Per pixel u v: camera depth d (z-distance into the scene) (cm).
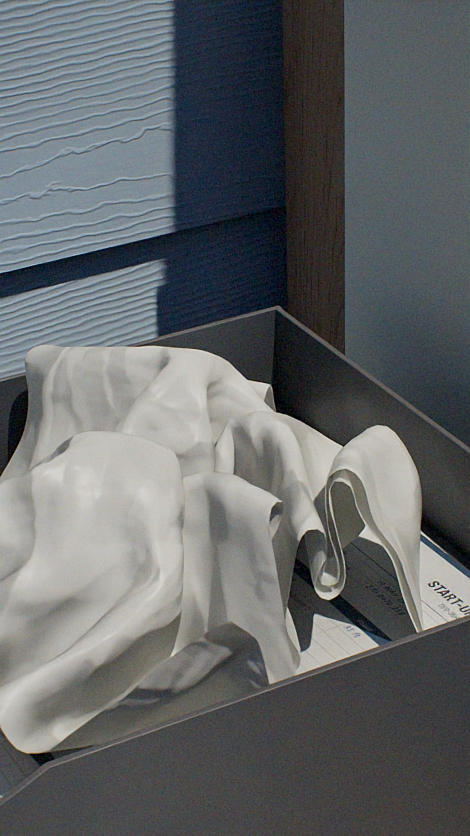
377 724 68.2
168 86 103.3
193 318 110.6
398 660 67.4
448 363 87.6
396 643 67.1
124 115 102.7
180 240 108.4
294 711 66.0
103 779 63.2
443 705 69.5
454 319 86.2
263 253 111.3
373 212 90.2
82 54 100.3
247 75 105.3
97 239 104.6
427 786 70.9
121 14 100.5
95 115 101.9
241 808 66.8
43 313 105.9
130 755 63.3
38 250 103.1
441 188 84.4
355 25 87.3
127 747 63.1
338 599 78.2
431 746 70.1
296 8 101.1
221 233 109.5
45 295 105.6
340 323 105.7
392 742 69.0
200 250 109.2
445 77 81.9
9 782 68.8
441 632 67.9
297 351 90.0
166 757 64.1
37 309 105.7
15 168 100.8
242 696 64.8
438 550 81.2
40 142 100.9
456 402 87.9
